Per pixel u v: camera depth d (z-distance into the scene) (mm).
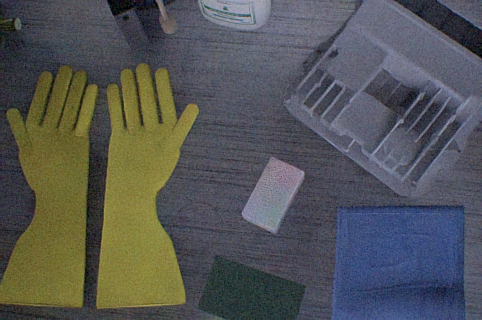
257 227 880
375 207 861
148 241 881
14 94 961
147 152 910
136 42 945
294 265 863
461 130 880
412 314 813
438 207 855
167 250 877
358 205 876
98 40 971
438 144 878
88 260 889
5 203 919
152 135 916
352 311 821
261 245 873
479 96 856
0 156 938
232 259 872
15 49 979
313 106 881
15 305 882
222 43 952
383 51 889
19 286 881
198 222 889
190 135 921
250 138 912
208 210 892
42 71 966
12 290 881
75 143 923
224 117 923
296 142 905
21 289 880
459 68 868
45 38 979
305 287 821
